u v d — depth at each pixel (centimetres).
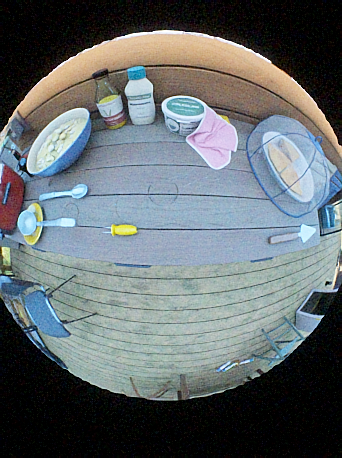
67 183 31.3
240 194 30.9
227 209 30.0
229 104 31.5
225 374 71.6
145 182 31.2
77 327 90.3
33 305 52.6
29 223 27.5
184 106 28.2
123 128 35.3
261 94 23.1
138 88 22.5
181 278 106.8
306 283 99.1
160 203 30.2
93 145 34.0
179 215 29.6
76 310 95.7
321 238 111.9
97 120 36.8
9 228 24.0
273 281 103.6
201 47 12.1
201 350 88.2
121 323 95.6
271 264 107.7
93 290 102.1
